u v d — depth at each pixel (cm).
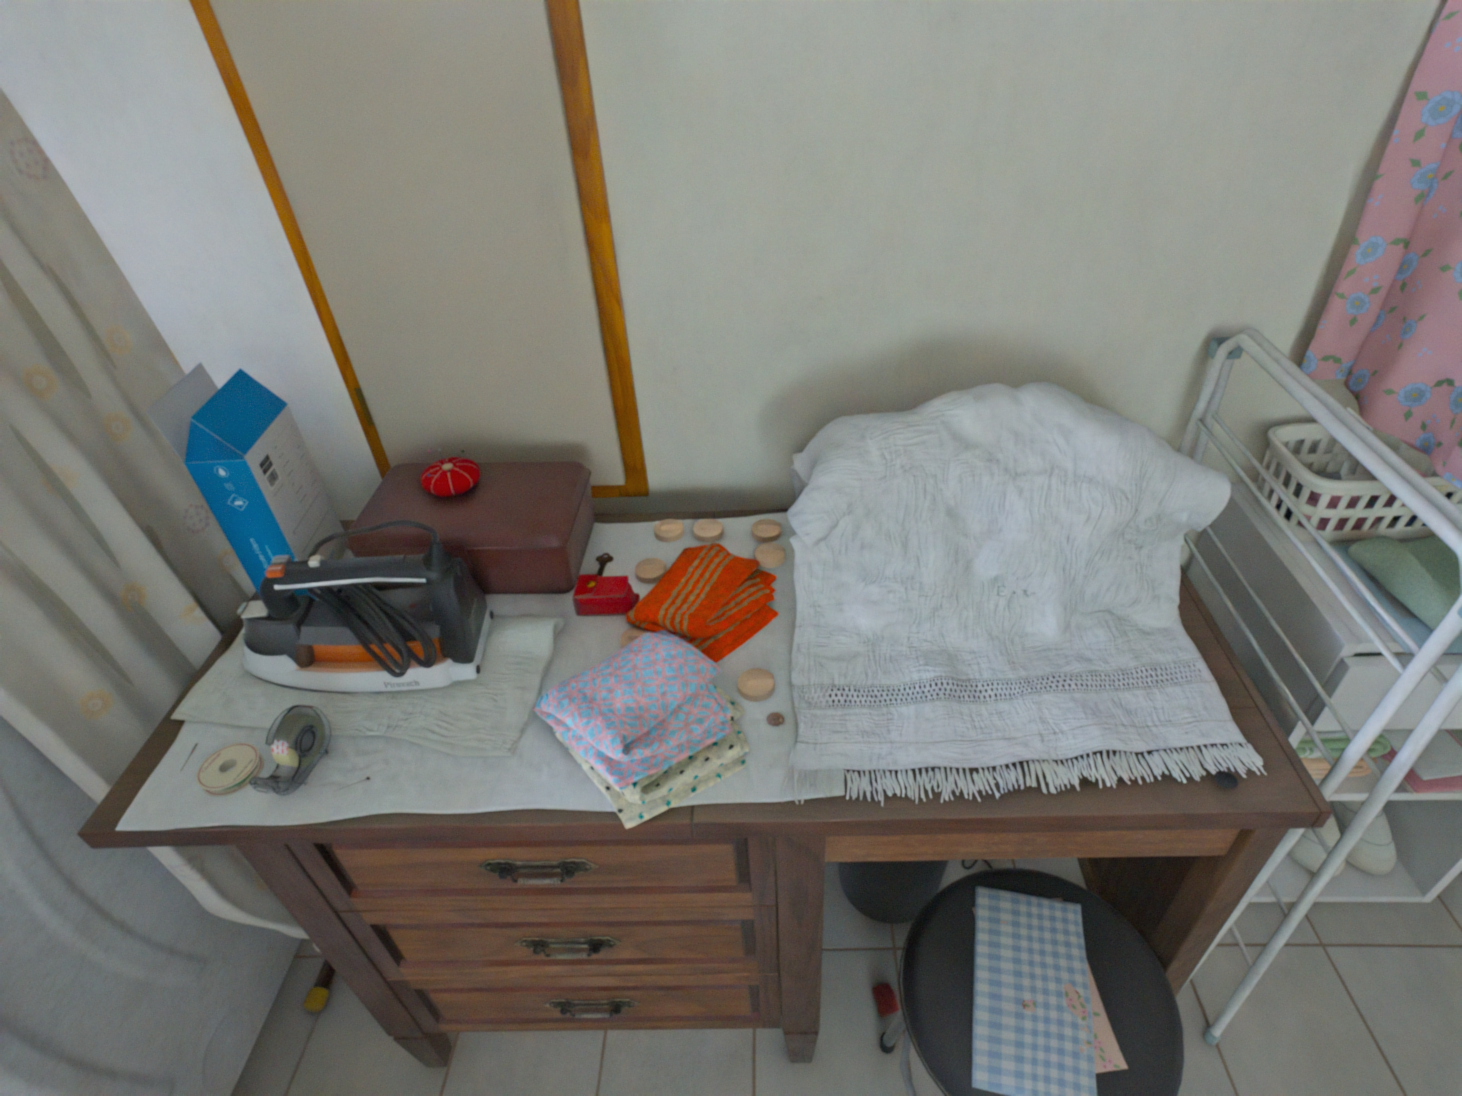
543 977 116.5
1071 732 89.8
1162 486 92.1
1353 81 98.1
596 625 106.7
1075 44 95.5
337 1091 132.6
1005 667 97.4
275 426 104.0
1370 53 96.4
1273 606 119.2
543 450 126.6
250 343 119.2
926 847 93.0
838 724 92.0
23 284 92.5
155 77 98.1
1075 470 92.4
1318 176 104.7
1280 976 141.7
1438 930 147.2
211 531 117.1
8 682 86.9
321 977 143.7
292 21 91.4
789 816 84.1
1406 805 147.0
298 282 113.5
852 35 94.9
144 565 104.3
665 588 107.1
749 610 104.3
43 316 94.6
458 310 112.3
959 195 106.0
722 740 89.7
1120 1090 90.2
